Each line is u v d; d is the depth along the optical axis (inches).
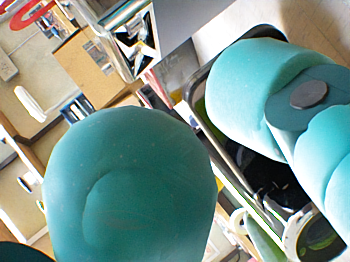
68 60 63.79
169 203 3.32
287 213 12.95
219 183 35.73
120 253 3.31
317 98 4.88
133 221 3.26
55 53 63.94
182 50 22.25
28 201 141.55
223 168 14.89
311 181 4.62
